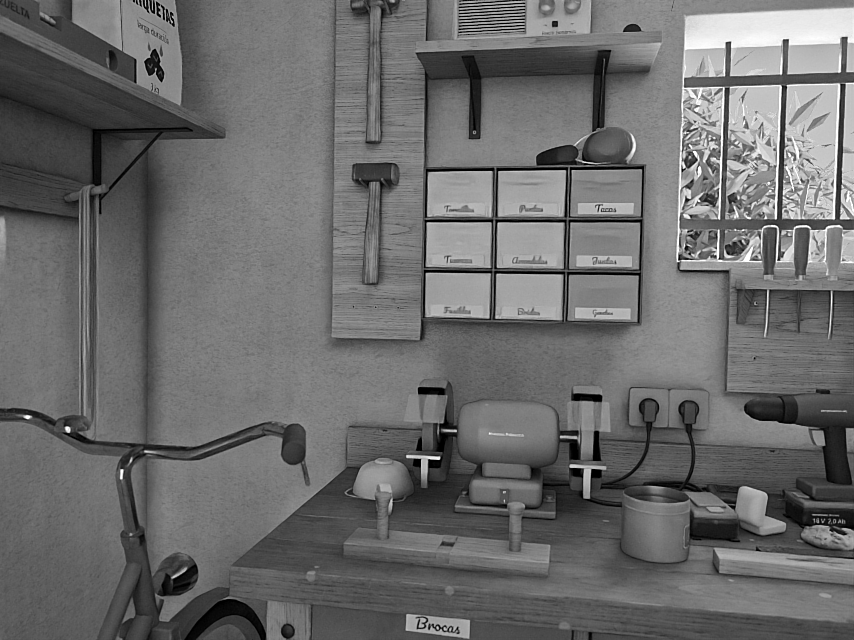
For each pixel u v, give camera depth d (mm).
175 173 1694
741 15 1478
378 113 1535
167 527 1730
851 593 978
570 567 1052
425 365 1606
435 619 1017
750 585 999
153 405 1725
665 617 929
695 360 1505
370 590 998
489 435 1291
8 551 1294
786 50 1610
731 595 964
